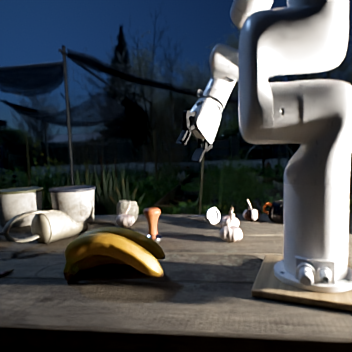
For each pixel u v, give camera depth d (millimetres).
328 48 424
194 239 774
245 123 453
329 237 439
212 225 922
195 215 1090
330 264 435
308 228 446
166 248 705
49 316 413
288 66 447
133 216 1009
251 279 513
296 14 420
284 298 430
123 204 1002
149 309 423
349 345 340
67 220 803
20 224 997
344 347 341
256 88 429
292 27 417
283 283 468
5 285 523
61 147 21172
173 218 1049
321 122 427
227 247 697
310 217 443
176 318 397
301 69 454
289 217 471
